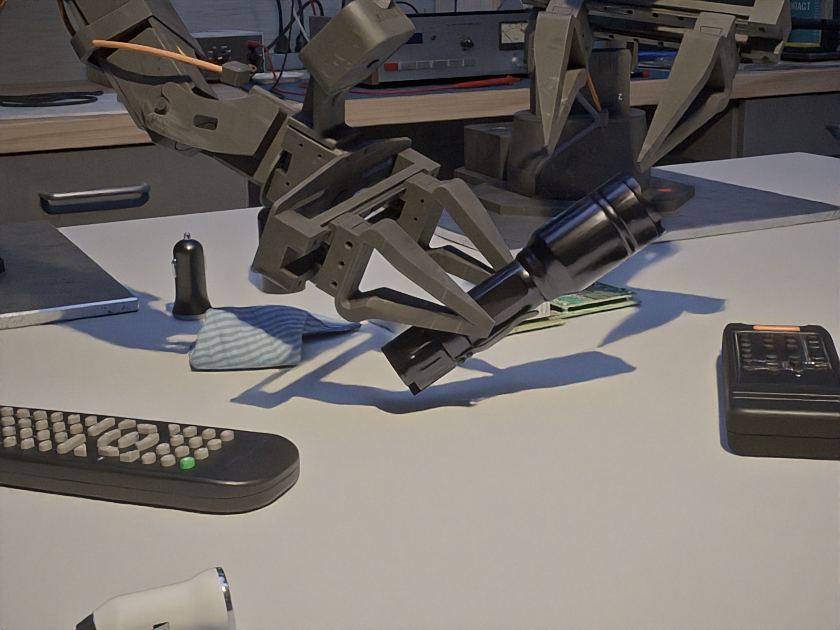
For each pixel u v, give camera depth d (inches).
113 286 36.98
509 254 27.89
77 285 37.21
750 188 50.38
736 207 46.54
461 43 78.65
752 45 28.41
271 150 27.57
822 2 104.67
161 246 44.41
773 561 19.90
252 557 20.49
